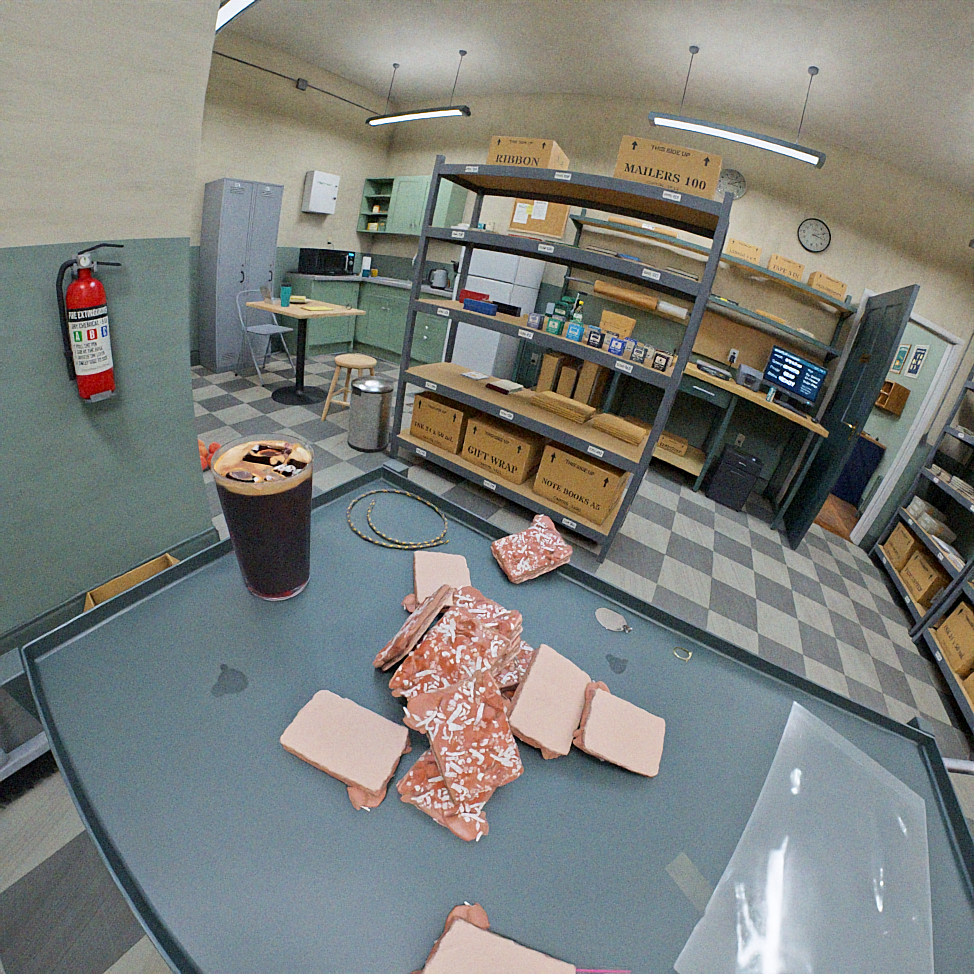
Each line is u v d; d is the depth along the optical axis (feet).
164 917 0.329
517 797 0.715
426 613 0.931
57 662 0.617
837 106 4.641
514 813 0.681
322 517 1.414
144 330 2.753
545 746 0.775
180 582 0.981
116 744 0.543
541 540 1.413
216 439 7.171
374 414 7.556
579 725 0.901
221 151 7.777
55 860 1.311
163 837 0.440
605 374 11.295
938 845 0.502
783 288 8.406
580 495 6.323
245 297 9.570
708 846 0.616
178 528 3.936
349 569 1.224
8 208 1.306
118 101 1.515
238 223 8.548
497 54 7.265
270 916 0.397
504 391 6.881
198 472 3.953
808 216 7.199
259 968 0.319
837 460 7.088
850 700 0.948
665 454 10.118
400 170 12.787
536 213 11.140
